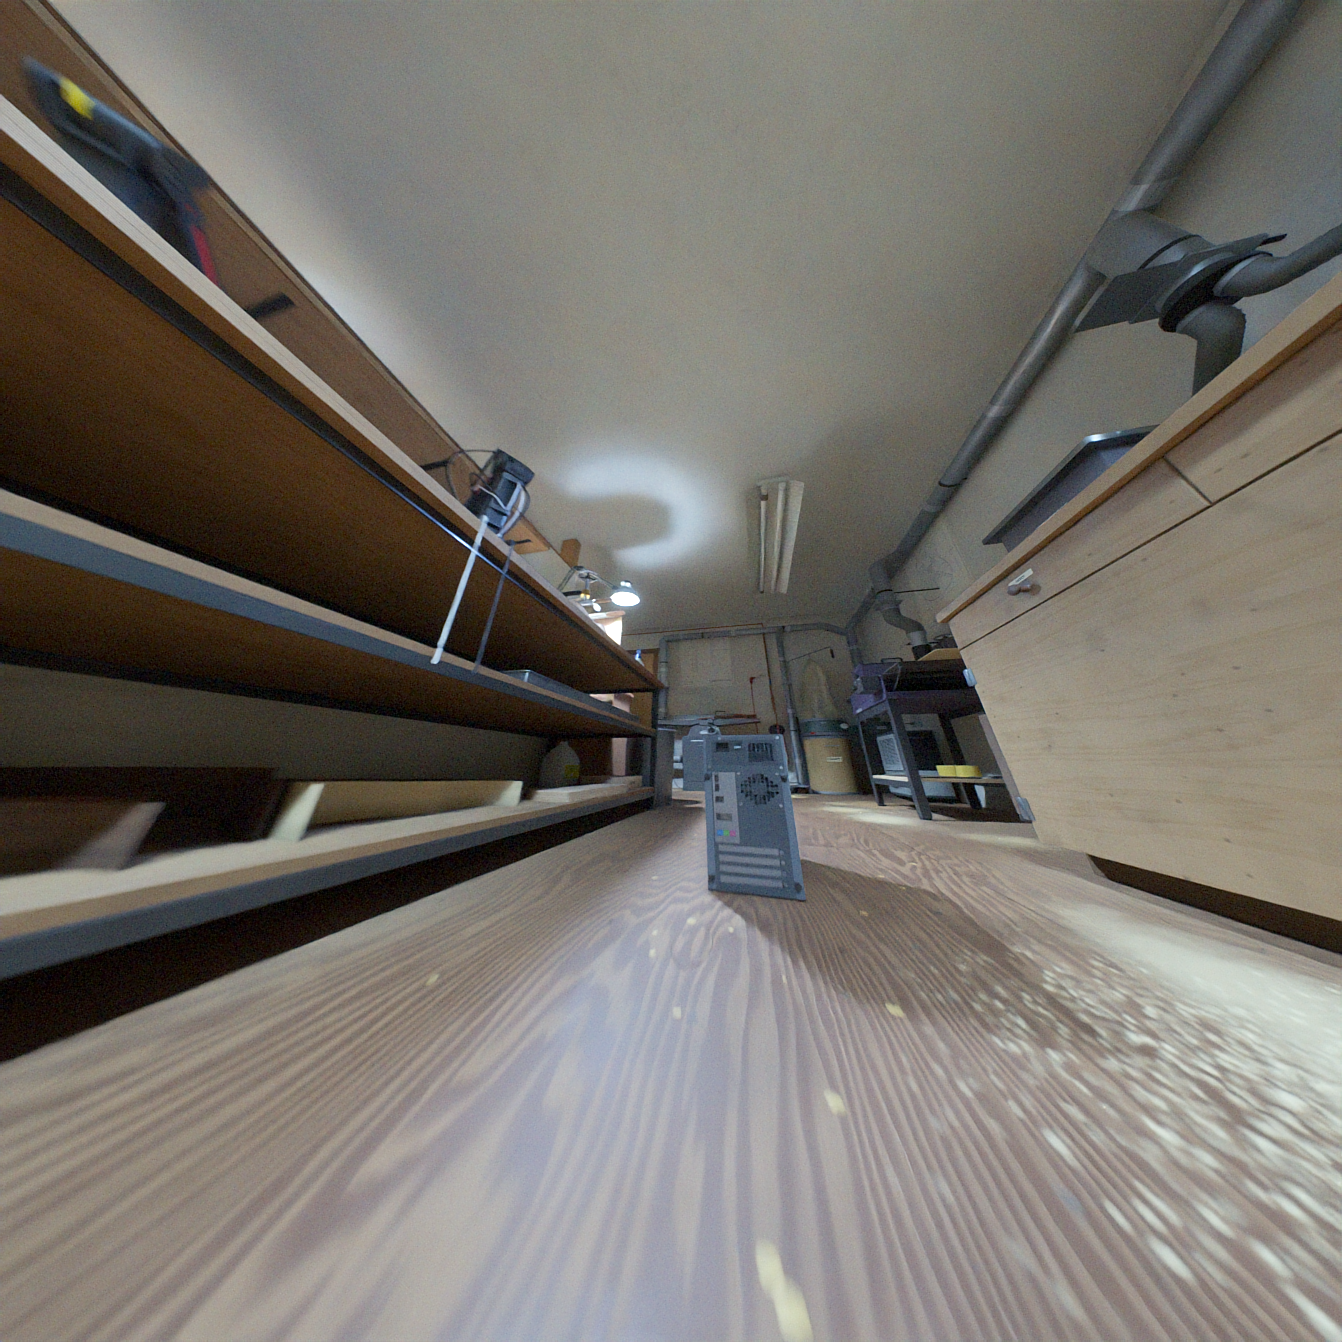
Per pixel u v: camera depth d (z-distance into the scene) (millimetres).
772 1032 281
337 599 953
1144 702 528
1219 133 826
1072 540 614
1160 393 986
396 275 1246
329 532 676
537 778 1907
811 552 2831
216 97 915
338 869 421
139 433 476
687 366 1522
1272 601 391
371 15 813
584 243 1166
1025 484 1465
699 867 738
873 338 1417
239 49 854
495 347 1459
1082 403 1201
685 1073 243
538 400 1669
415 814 712
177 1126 204
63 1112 212
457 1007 307
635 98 912
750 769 664
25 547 255
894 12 805
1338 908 367
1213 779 457
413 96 912
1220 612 434
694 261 1205
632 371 1543
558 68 873
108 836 343
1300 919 441
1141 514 507
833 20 814
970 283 1254
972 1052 263
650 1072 243
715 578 3235
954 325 1373
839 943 424
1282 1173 186
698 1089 231
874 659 3391
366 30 830
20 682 578
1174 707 491
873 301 1304
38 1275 145
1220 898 517
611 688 2022
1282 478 375
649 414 1731
